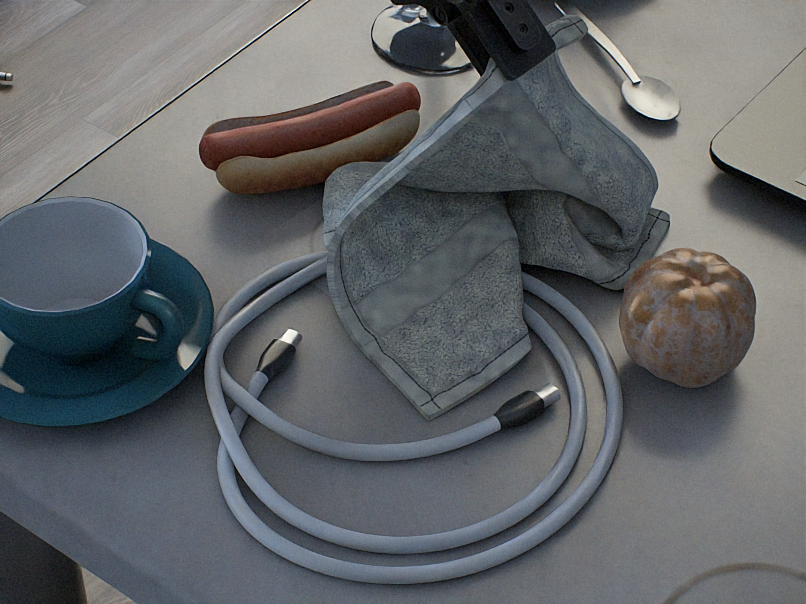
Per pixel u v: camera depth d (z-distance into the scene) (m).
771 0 1.218
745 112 1.112
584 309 1.026
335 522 0.925
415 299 1.016
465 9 0.966
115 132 2.554
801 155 1.085
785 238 1.064
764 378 0.990
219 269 1.048
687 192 1.091
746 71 1.167
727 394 0.983
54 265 1.012
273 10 2.742
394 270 1.021
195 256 1.055
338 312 1.004
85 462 0.952
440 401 0.974
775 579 0.901
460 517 0.927
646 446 0.958
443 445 0.949
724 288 0.957
